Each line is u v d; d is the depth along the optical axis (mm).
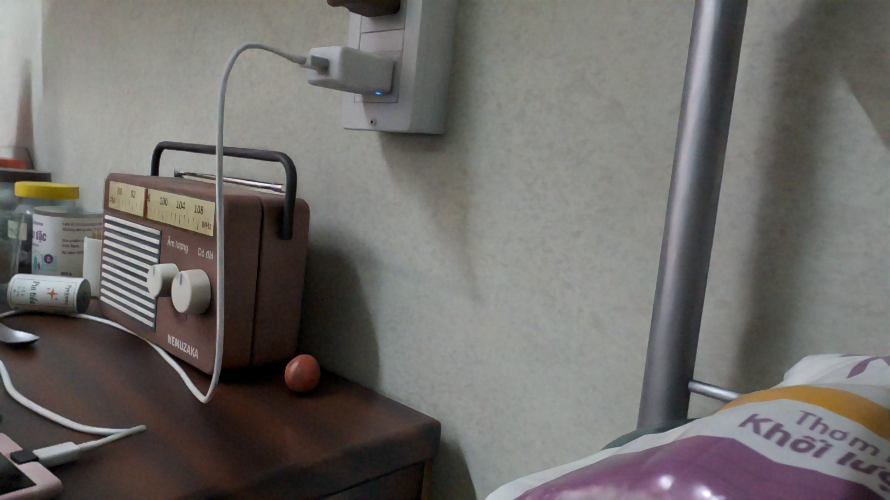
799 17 316
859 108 300
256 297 499
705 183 300
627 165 377
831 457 91
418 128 453
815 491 84
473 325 457
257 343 504
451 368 472
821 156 310
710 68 295
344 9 547
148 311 552
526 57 424
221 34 683
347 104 488
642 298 372
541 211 418
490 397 448
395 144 508
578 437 402
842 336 305
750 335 333
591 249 394
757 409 105
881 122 294
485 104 447
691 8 351
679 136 306
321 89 570
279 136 614
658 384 313
